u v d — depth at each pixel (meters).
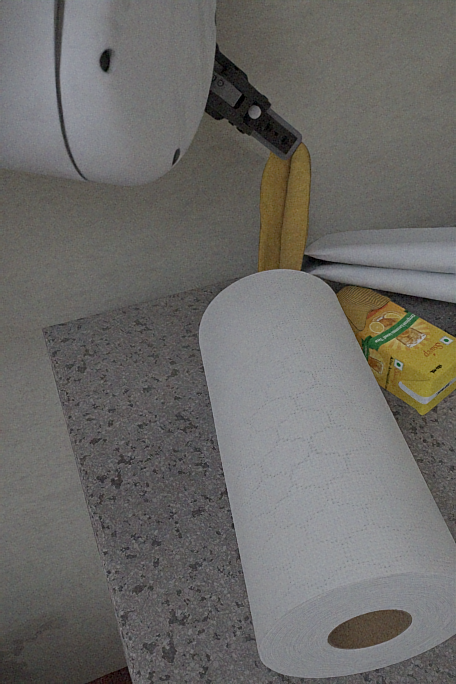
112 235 0.585
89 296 0.618
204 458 0.445
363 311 0.482
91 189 0.548
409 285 0.502
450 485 0.421
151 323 0.561
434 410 0.472
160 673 0.336
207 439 0.458
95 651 1.101
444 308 0.564
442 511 0.406
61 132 0.179
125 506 0.416
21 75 0.168
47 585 0.913
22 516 0.793
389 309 0.500
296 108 0.573
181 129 0.219
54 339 0.548
